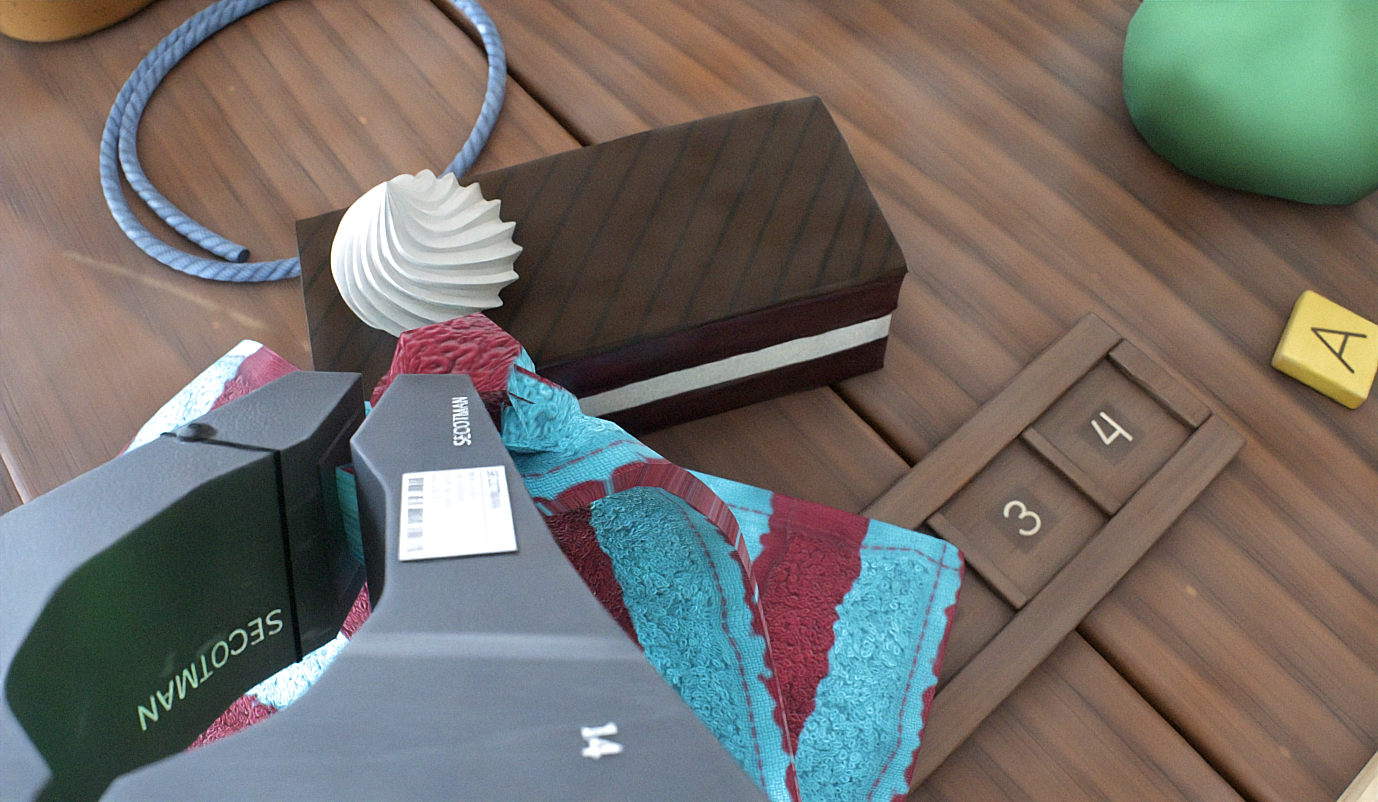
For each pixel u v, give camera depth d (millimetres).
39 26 305
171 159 290
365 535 115
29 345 259
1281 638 224
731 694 182
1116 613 227
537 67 306
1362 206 284
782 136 238
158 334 261
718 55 309
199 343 260
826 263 221
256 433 113
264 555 110
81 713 86
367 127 295
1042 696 218
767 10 318
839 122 296
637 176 232
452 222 202
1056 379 247
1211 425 241
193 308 265
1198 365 258
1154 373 248
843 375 252
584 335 212
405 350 136
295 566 114
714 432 248
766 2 320
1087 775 210
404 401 123
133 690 94
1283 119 253
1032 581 226
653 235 224
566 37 312
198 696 103
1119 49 313
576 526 174
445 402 123
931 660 211
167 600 98
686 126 239
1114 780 210
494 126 295
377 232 196
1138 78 277
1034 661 214
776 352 234
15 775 62
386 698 73
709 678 183
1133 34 278
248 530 108
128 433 247
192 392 215
